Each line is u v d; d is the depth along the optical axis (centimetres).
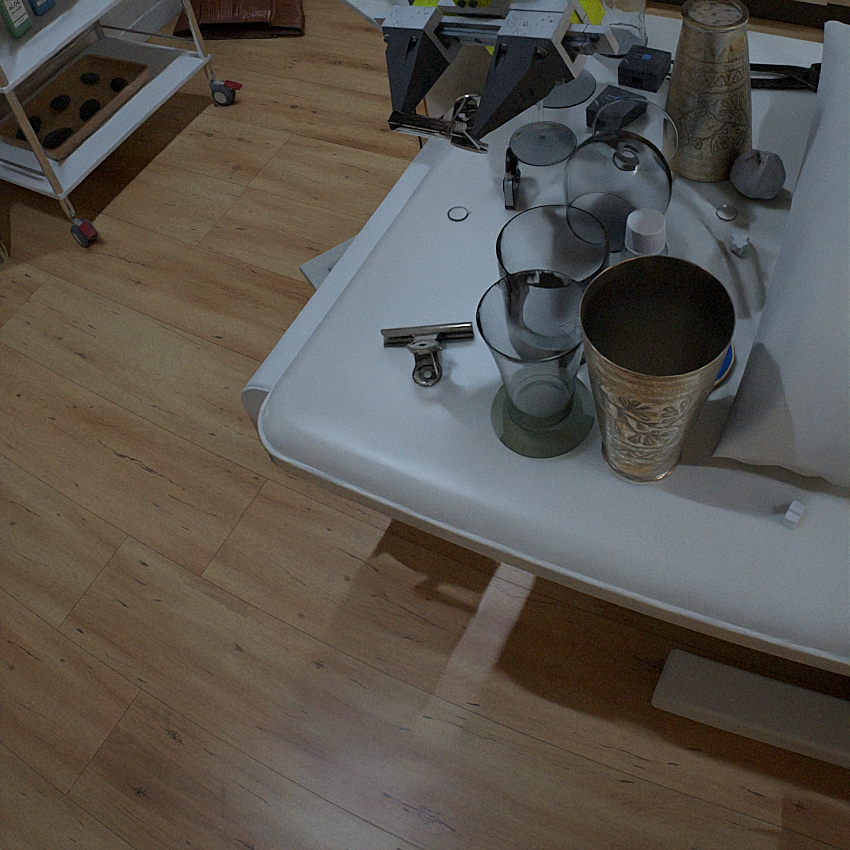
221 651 111.6
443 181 86.7
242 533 126.2
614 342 57.3
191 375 151.7
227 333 158.1
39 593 121.4
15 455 142.9
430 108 128.3
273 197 185.6
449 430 64.6
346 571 119.0
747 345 65.3
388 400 67.6
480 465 61.9
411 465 63.1
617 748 93.1
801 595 49.6
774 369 53.6
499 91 53.4
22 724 104.6
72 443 143.5
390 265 79.1
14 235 190.2
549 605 110.1
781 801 83.3
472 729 98.5
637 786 88.8
